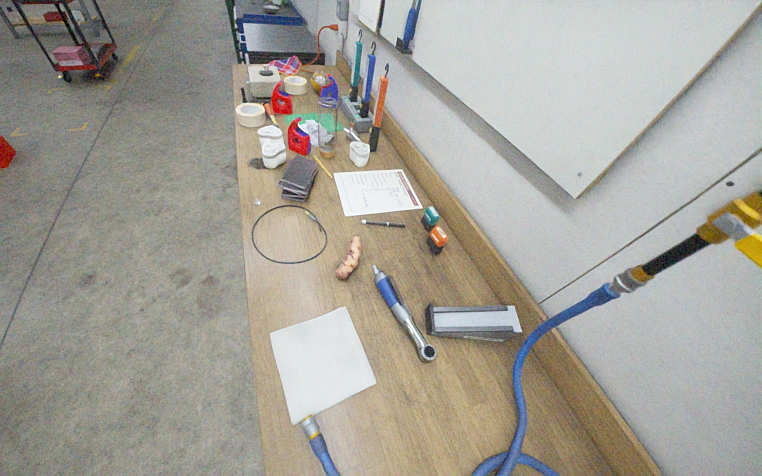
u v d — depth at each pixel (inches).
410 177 39.15
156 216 70.38
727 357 12.79
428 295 26.63
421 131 36.72
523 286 24.76
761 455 11.72
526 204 23.24
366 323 23.81
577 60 16.51
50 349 46.53
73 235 62.68
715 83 11.68
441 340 23.78
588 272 19.31
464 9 24.32
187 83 122.44
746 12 9.79
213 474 39.76
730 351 12.65
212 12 209.87
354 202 33.77
